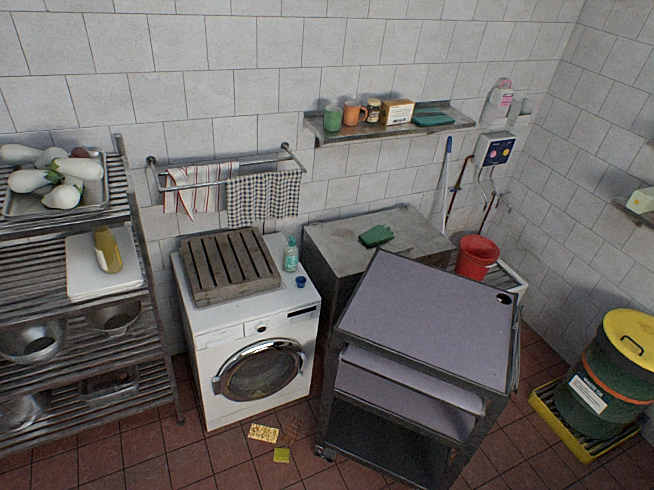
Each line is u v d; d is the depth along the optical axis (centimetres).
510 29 225.9
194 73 170.1
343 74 199.1
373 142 231.8
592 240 260.2
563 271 282.8
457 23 209.4
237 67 176.0
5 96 147.6
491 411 151.1
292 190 193.2
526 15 224.9
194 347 183.5
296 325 204.8
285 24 174.0
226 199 194.8
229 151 197.5
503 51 232.9
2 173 154.4
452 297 180.9
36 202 139.7
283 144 207.1
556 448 244.1
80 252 174.4
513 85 252.0
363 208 259.7
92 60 152.4
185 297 191.6
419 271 192.0
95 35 148.3
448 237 318.7
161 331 182.1
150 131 176.3
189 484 208.8
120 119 168.4
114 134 170.8
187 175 178.9
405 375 158.2
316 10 176.0
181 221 209.0
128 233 187.0
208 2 157.2
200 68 169.9
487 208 318.1
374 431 220.1
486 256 311.3
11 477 202.8
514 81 250.4
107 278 164.7
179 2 153.3
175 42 160.4
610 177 243.0
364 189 250.3
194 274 190.8
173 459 217.1
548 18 232.7
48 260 174.3
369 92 211.3
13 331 180.6
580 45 243.7
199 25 160.5
